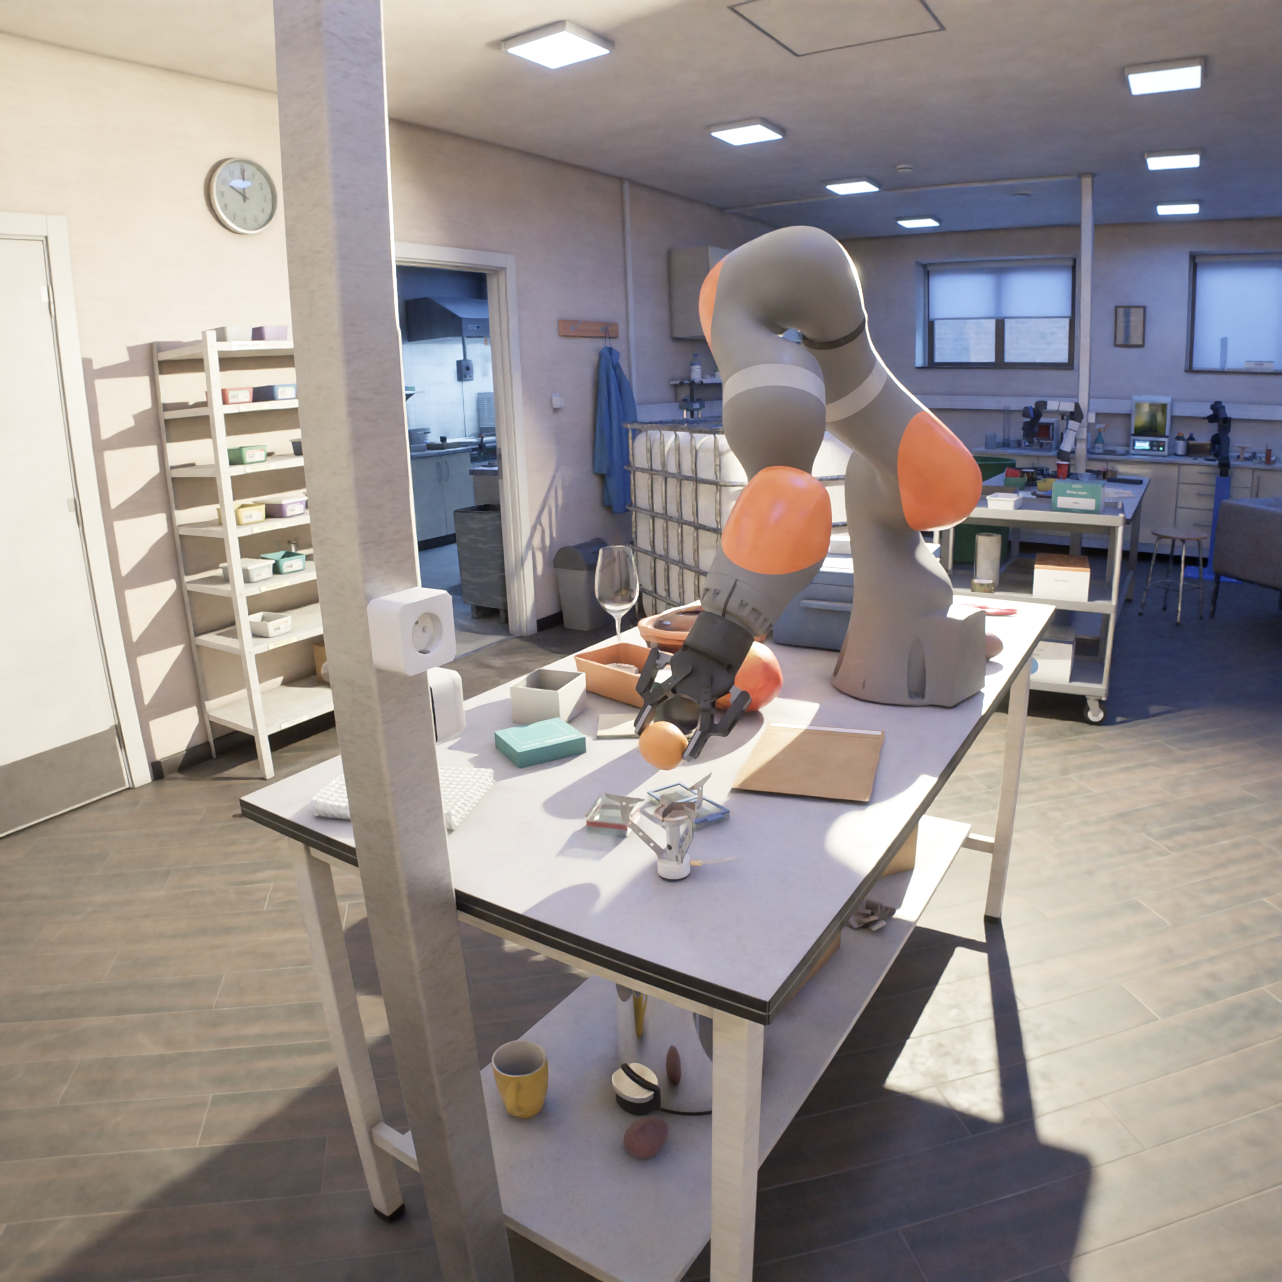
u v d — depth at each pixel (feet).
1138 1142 4.831
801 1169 4.937
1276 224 19.246
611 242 17.441
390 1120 5.419
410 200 13.063
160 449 10.364
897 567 4.749
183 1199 4.706
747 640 3.499
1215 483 19.946
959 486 4.396
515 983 6.864
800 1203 4.690
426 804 2.925
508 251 15.039
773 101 12.465
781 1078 4.663
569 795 3.871
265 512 10.875
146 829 9.458
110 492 9.894
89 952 7.148
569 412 17.047
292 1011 6.496
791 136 14.416
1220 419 19.133
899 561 4.766
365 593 2.613
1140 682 12.881
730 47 10.244
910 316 25.160
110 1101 5.452
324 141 2.263
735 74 11.259
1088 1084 5.357
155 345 9.974
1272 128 12.486
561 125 13.469
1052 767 10.214
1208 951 6.557
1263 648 14.173
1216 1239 4.136
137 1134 5.182
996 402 24.253
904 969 6.785
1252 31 9.002
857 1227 4.492
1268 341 20.617
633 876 3.200
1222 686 12.491
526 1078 4.314
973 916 7.414
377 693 2.698
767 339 3.745
